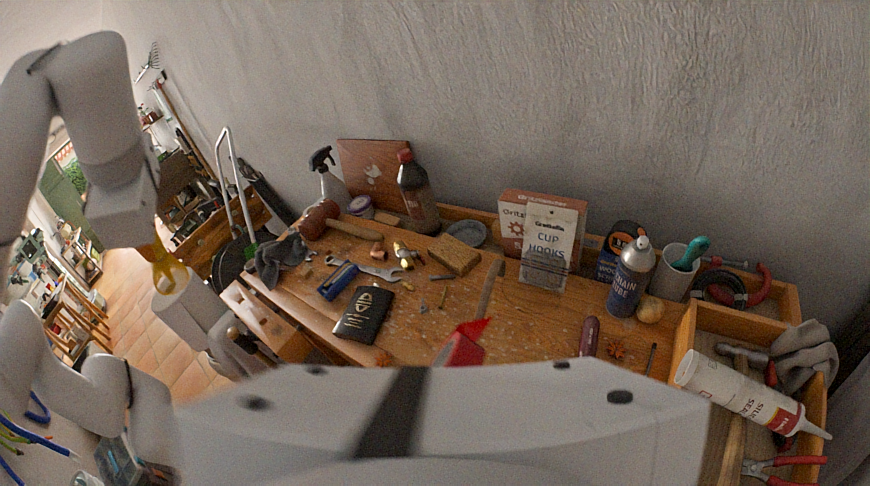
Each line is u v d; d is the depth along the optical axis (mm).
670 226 536
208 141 1768
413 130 766
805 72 202
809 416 189
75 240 2884
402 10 539
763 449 221
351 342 584
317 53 740
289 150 1199
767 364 289
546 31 438
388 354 547
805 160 273
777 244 385
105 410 278
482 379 88
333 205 879
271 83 948
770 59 239
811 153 259
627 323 466
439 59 582
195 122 1687
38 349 192
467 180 787
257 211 1673
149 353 1861
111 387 315
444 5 493
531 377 86
